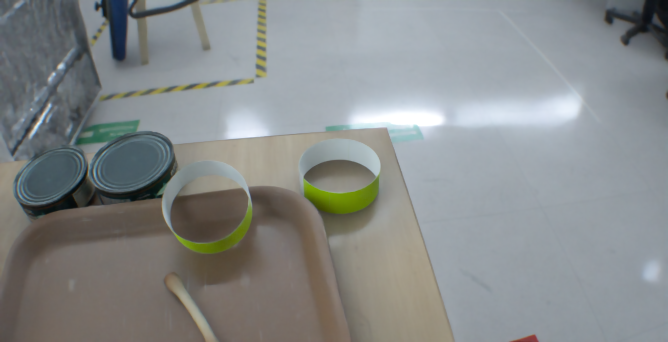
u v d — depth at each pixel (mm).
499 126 1729
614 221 1354
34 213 359
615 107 1865
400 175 433
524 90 1932
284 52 2147
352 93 1882
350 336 287
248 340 302
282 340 303
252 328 309
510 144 1648
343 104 1822
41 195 365
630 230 1321
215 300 326
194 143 467
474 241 1312
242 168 439
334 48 2175
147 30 2399
